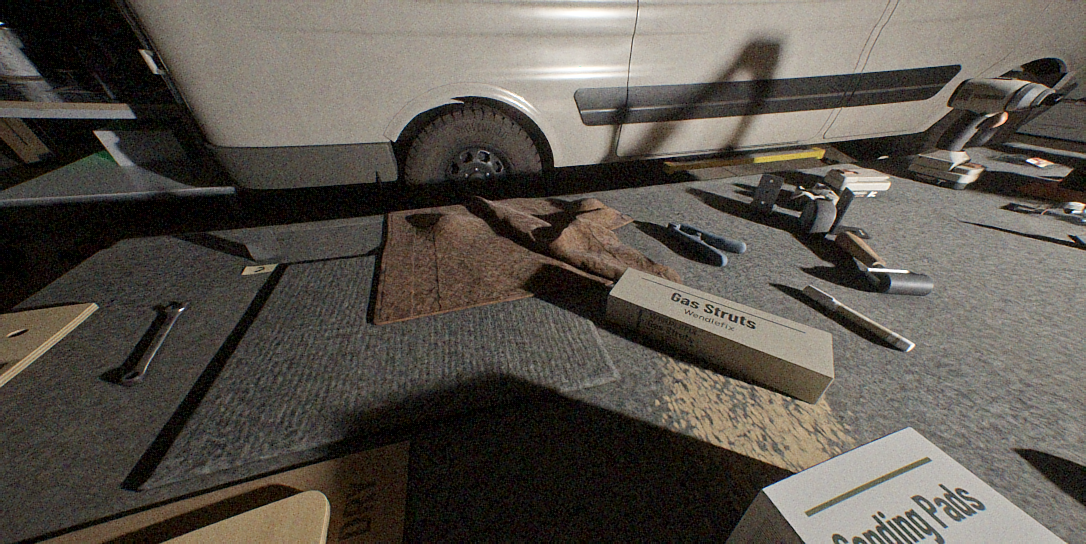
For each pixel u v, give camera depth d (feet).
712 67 6.568
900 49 7.385
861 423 1.393
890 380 1.556
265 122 5.349
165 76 6.444
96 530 1.105
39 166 9.964
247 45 4.854
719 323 1.573
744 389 1.497
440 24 5.194
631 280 1.817
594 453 1.271
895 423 1.399
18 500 1.194
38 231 7.438
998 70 8.244
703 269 2.189
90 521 1.137
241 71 4.974
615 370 1.542
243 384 1.477
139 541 1.079
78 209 8.200
